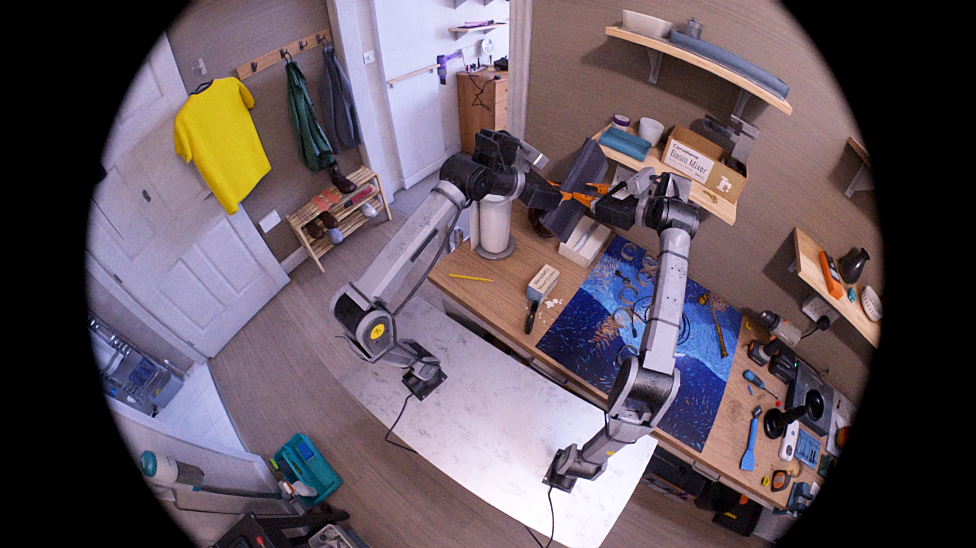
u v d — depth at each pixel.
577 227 1.083
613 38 0.659
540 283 0.913
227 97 1.038
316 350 1.732
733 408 0.684
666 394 0.354
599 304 0.942
